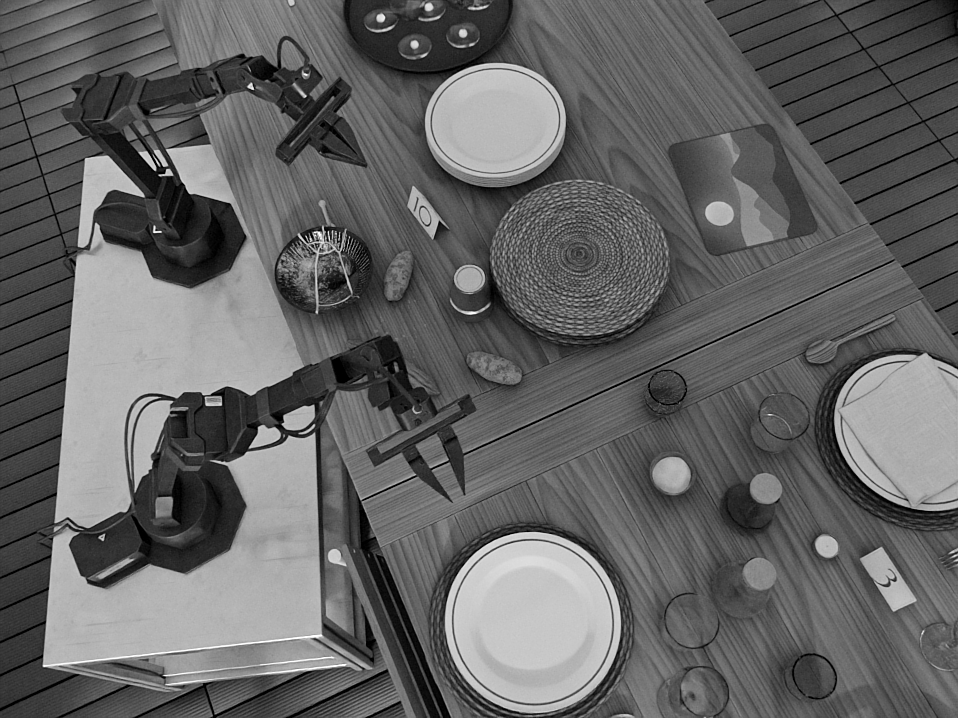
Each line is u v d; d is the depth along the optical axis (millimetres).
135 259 1901
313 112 1391
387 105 1873
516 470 1557
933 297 2479
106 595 1629
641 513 1520
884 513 1498
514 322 1667
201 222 1833
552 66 1895
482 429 1589
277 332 1821
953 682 1398
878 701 1392
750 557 1484
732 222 1730
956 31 2815
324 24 1965
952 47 2809
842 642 1427
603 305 1620
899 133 2692
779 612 1449
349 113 1869
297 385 1251
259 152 1839
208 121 1875
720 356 1625
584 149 1812
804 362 1614
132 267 1893
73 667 1632
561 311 1620
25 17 3008
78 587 1637
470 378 1628
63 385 2479
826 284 1672
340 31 1955
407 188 1791
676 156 1794
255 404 1297
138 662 1898
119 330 1837
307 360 1654
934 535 1486
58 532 1671
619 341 1644
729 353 1627
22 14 3014
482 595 1462
